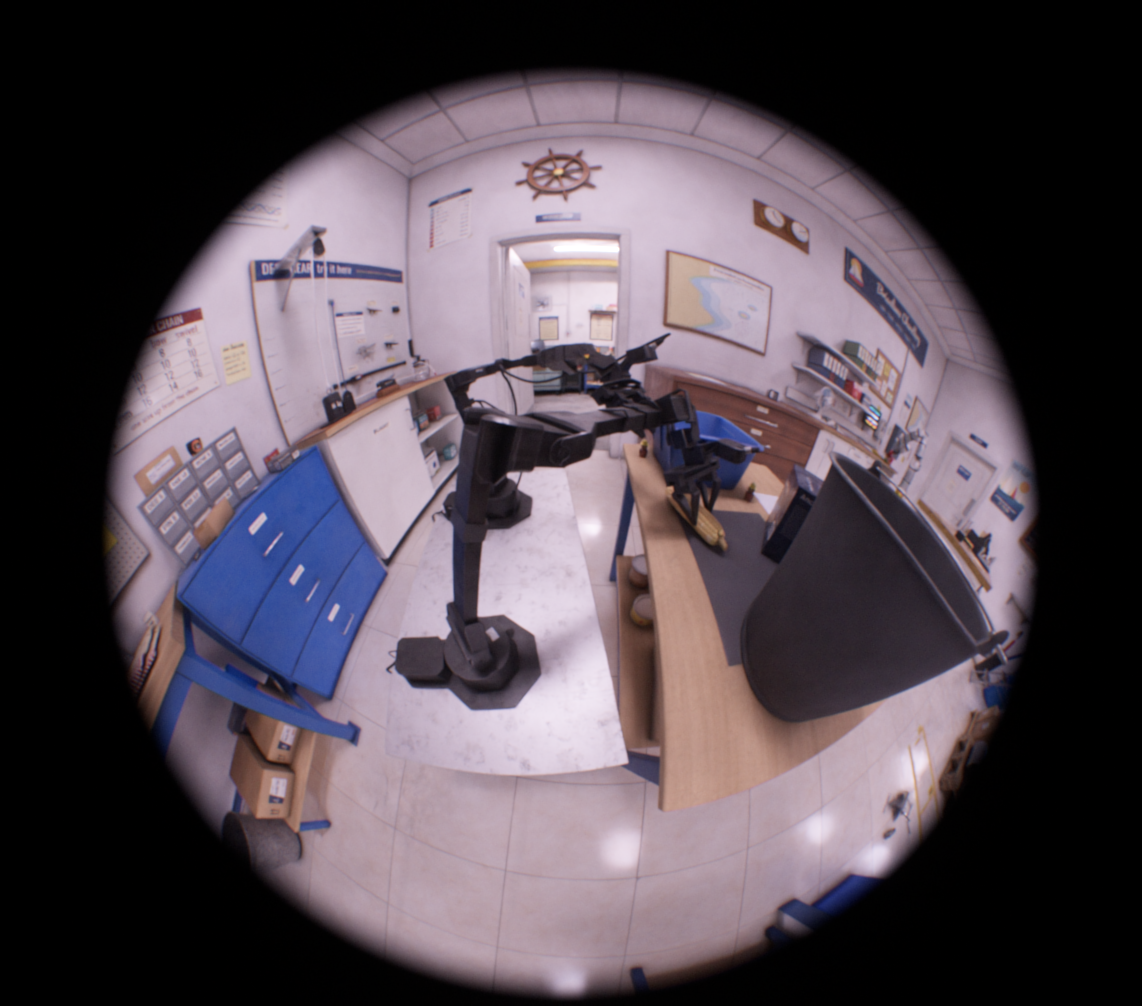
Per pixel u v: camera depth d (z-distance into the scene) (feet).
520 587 1.843
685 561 1.302
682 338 4.434
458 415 6.067
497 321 4.455
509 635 1.270
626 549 4.421
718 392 3.301
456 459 6.615
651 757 0.948
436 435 6.502
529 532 2.296
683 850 0.799
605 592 3.752
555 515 2.480
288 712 0.776
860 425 4.062
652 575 1.239
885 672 0.170
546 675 1.347
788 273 1.898
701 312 3.742
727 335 3.998
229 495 0.822
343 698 1.969
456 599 0.968
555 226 2.453
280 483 1.430
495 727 1.072
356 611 2.910
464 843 0.902
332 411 2.129
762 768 0.434
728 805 1.149
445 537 2.241
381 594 3.512
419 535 4.674
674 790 0.472
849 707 0.279
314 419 2.453
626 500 2.814
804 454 3.625
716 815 1.088
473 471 0.626
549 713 1.164
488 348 5.028
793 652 0.525
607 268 8.784
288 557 1.634
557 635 1.557
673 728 0.672
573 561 2.040
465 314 4.251
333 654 2.200
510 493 2.303
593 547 4.460
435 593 1.761
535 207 1.952
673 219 1.887
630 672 2.229
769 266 2.023
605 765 0.913
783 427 3.388
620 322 4.378
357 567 3.028
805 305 2.380
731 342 4.107
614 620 3.388
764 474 2.220
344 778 1.020
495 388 5.864
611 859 0.859
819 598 0.450
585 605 1.732
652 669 2.235
